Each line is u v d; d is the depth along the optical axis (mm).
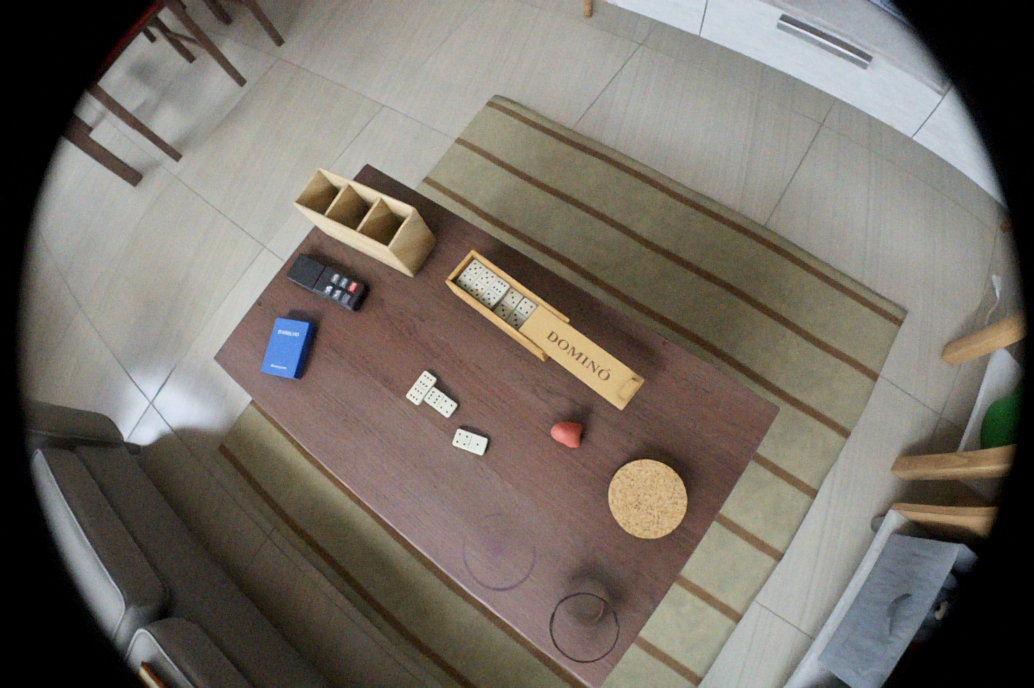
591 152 1216
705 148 1179
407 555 1012
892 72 867
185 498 1136
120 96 1705
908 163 1084
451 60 1397
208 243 1352
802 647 845
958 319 962
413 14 1491
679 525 562
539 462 608
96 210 1509
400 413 655
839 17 893
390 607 983
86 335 1348
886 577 723
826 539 894
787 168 1130
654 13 1157
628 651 893
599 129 1242
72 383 1308
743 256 1079
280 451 1124
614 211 1163
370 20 1519
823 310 1016
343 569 1021
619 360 629
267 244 1311
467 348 666
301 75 1493
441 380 659
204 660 668
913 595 625
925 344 962
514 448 618
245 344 726
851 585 786
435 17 1469
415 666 948
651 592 545
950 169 1060
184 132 1524
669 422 597
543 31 1376
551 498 594
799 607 867
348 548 1033
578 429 587
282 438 1133
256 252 1309
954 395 921
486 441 618
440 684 931
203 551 973
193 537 992
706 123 1199
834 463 932
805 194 1103
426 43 1438
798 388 981
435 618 966
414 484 625
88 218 1507
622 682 877
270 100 1484
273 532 1076
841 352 984
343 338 701
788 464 941
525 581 571
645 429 599
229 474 1126
